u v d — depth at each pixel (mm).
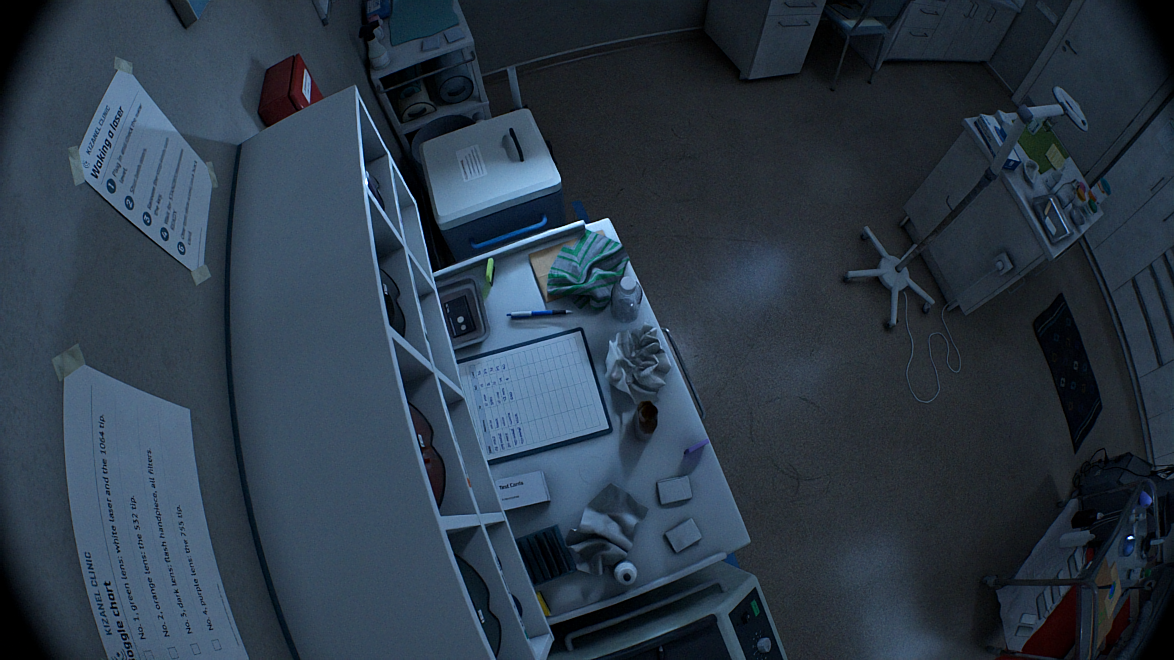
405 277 543
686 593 865
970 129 1419
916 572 1550
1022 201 1283
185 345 311
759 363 1908
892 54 2507
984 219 1552
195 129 370
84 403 165
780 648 824
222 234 415
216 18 404
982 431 1751
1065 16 1533
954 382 1846
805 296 2011
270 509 325
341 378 366
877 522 1649
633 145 2314
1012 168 1326
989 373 1852
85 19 134
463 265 1047
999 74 2699
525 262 1071
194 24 345
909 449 1750
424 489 335
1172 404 1220
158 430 243
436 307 671
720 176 2242
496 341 1006
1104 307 1967
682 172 2250
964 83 2682
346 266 403
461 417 615
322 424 352
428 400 491
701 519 871
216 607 223
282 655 266
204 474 284
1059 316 1946
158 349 270
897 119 2445
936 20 2193
